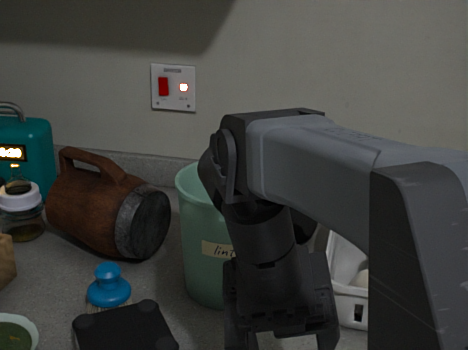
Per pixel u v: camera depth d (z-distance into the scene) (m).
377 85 1.024
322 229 1.029
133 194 0.862
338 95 1.044
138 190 0.870
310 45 1.017
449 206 0.232
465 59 0.979
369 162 0.286
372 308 0.259
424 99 1.019
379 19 0.979
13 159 1.007
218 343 0.752
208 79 1.077
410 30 0.977
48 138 1.042
